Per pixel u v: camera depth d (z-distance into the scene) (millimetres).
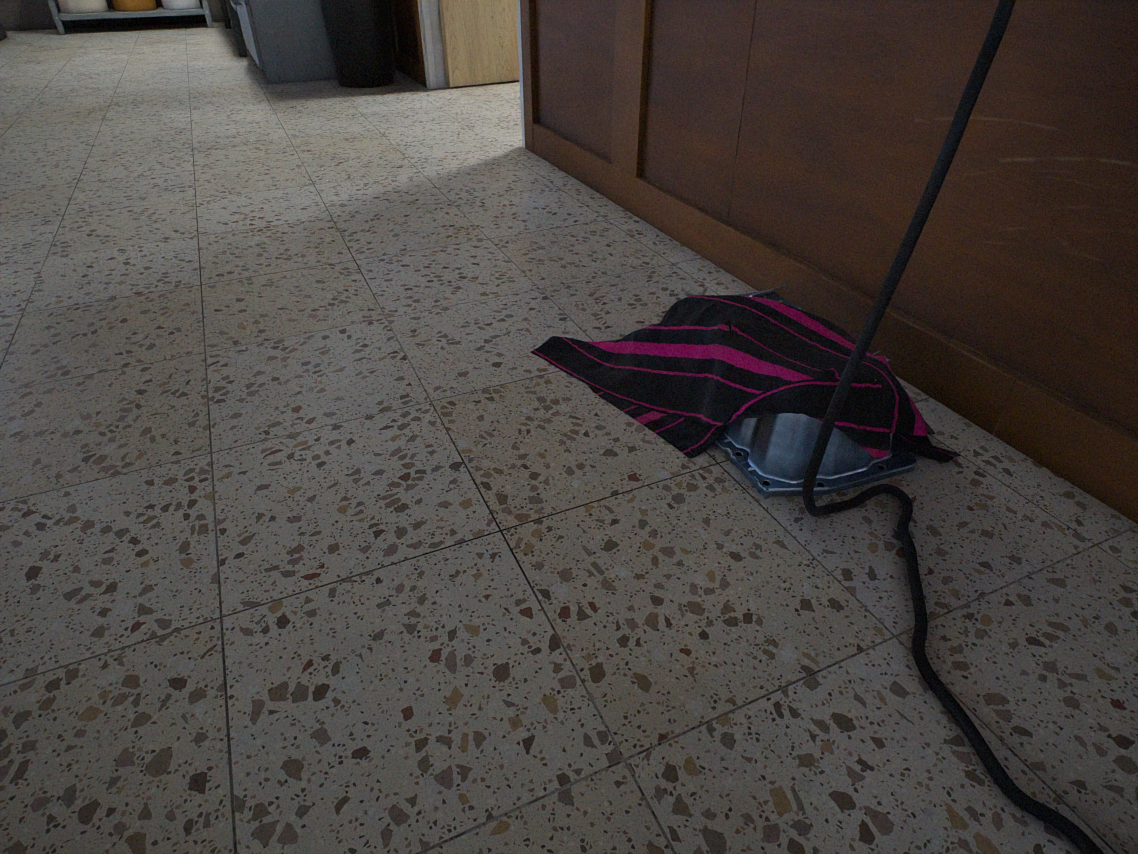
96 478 890
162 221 1692
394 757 587
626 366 1078
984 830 537
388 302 1313
